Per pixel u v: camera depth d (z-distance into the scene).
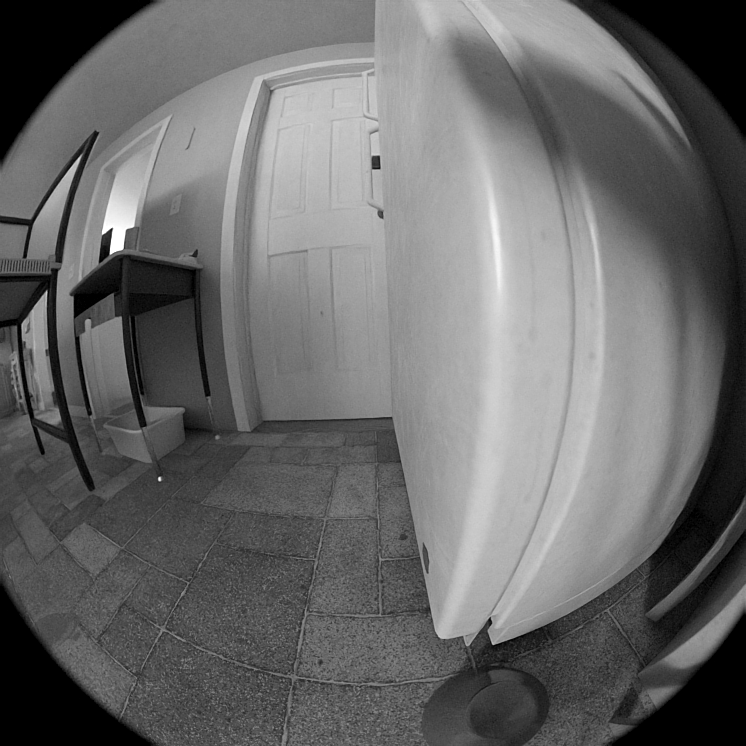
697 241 0.079
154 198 0.762
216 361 0.970
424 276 0.214
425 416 0.250
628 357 0.099
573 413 0.117
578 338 0.108
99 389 1.042
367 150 0.622
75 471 0.423
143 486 0.512
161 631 0.135
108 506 0.362
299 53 0.579
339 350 1.082
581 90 0.056
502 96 0.067
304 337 1.064
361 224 0.968
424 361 0.243
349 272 1.012
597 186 0.078
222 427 1.033
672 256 0.085
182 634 0.152
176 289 0.701
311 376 1.096
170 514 0.437
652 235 0.083
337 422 1.120
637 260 0.087
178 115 0.616
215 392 0.998
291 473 0.711
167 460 0.698
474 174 0.087
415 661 0.185
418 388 0.286
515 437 0.105
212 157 0.751
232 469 0.706
